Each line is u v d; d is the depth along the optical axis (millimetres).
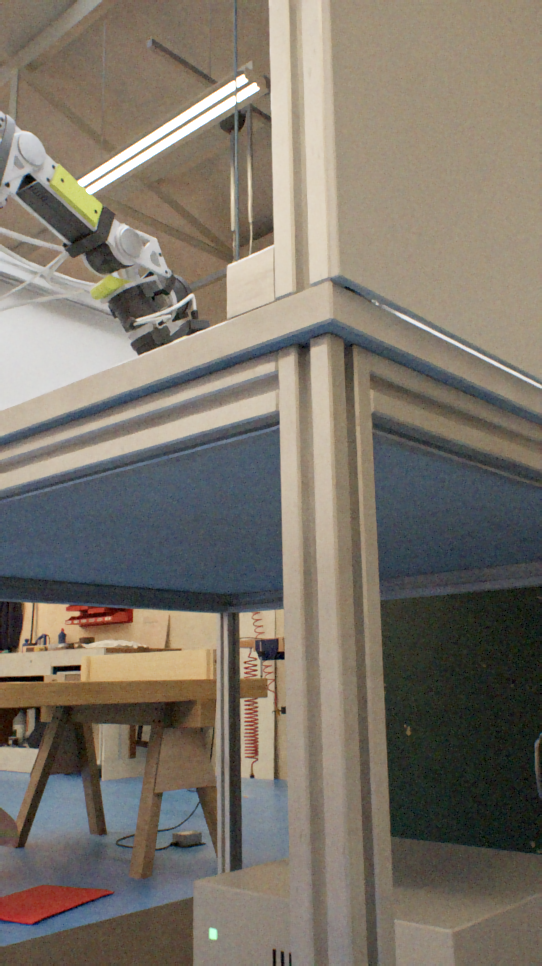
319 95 491
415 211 534
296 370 486
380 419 507
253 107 5047
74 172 6782
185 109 4465
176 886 2869
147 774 3185
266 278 500
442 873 899
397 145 530
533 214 672
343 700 432
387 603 2232
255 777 5982
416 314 515
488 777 1978
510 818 1929
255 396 504
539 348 639
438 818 2046
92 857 3375
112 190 6836
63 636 7658
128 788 5553
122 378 574
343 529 454
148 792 3139
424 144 556
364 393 489
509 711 1968
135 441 571
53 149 6603
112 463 595
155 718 3286
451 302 549
